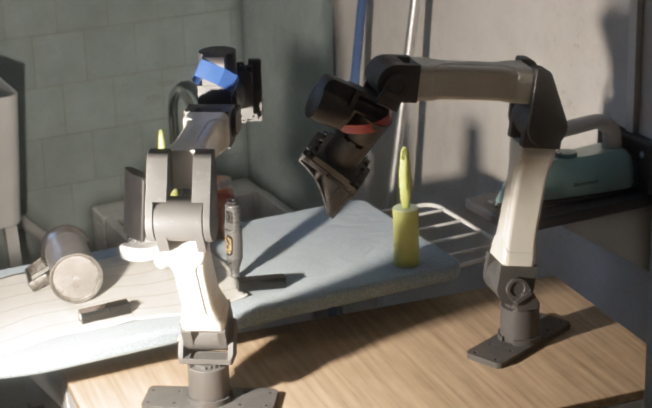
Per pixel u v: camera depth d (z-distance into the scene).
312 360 2.484
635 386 2.367
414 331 2.574
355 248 2.707
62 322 2.449
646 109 2.911
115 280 2.602
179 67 4.574
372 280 2.573
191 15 4.541
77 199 4.555
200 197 2.102
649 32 2.862
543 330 2.540
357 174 2.375
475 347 2.488
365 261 2.650
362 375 2.429
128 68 4.504
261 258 2.677
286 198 4.543
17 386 4.191
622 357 2.461
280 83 4.432
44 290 2.571
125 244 2.664
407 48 3.503
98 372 2.466
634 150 2.921
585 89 3.080
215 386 2.314
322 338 2.560
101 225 4.511
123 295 2.542
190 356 2.326
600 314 2.616
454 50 3.520
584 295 3.215
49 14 4.351
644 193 2.921
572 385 2.376
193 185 2.105
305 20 4.202
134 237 2.643
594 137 3.081
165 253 2.153
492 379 2.403
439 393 2.365
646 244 2.970
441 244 3.741
